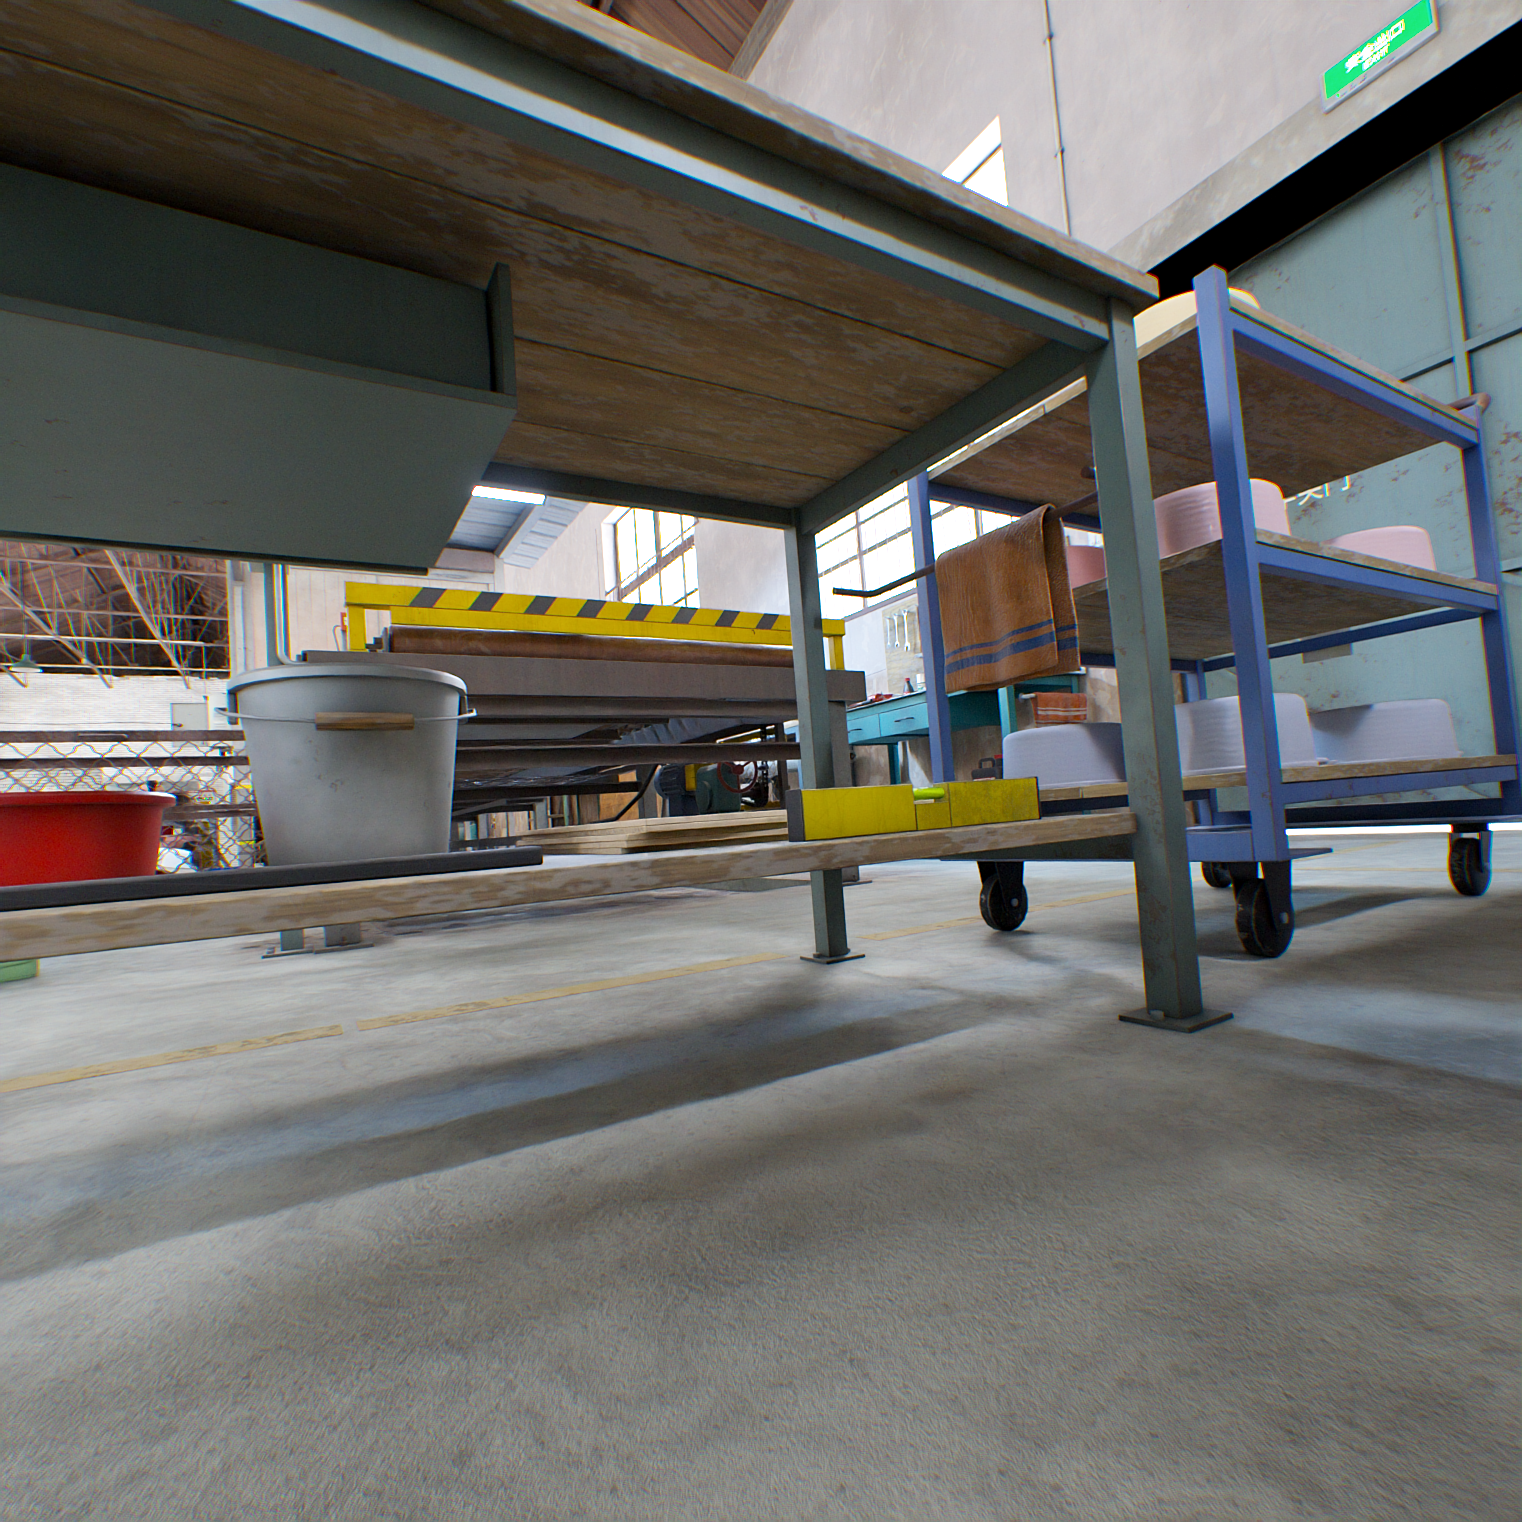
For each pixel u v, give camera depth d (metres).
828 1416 0.320
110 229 0.572
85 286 0.562
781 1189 0.524
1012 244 0.763
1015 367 0.974
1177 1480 0.277
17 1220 0.556
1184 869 0.836
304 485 0.805
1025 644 1.086
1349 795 1.127
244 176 0.623
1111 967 1.122
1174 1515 0.263
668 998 1.147
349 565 1.053
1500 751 1.491
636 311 0.824
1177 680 3.939
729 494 1.310
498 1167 0.592
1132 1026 0.828
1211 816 1.973
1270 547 1.066
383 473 0.794
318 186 0.637
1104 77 3.742
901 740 4.969
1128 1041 0.779
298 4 0.466
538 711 2.296
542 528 6.994
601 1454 0.309
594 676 2.346
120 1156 0.666
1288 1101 0.599
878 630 5.345
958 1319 0.375
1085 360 0.878
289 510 0.861
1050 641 1.066
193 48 0.521
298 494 0.825
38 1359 0.395
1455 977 0.915
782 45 5.997
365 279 0.657
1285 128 3.088
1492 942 1.080
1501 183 2.882
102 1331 0.415
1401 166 3.108
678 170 0.591
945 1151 0.563
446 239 0.704
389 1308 0.418
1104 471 0.865
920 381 1.001
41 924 0.396
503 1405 0.340
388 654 2.066
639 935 1.859
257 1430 0.335
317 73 0.544
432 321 0.682
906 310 0.854
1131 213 3.657
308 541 0.952
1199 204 3.386
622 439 1.096
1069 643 1.068
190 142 0.590
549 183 0.652
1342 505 3.363
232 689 0.744
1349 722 1.469
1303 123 3.034
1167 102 3.489
